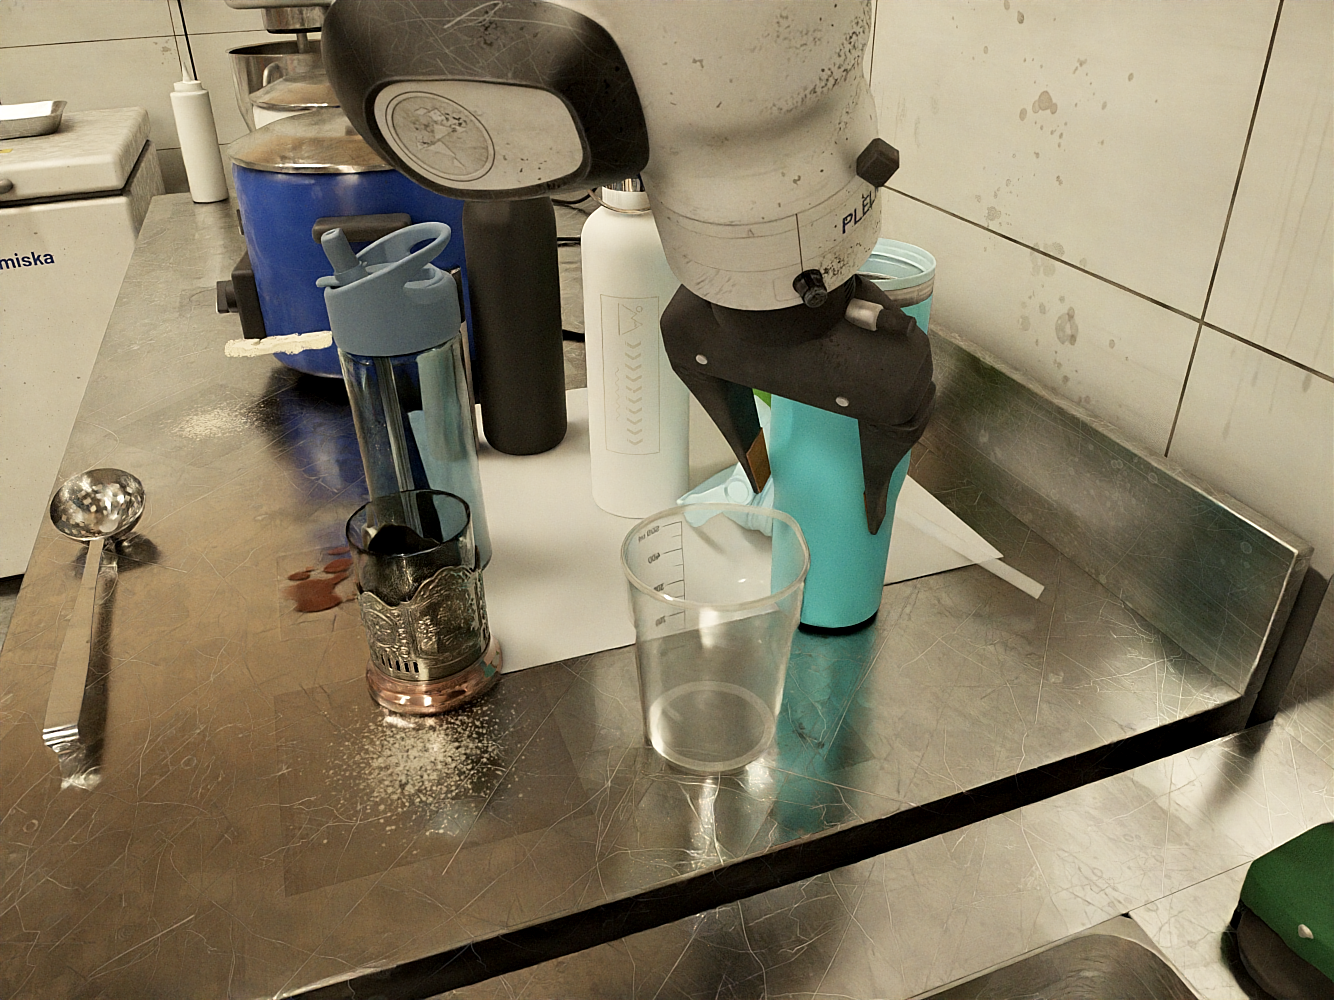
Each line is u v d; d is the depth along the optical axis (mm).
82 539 685
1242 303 553
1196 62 552
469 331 939
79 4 2141
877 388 426
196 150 1539
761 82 293
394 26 293
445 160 328
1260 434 558
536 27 285
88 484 724
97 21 2168
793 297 374
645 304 652
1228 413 576
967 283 791
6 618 1981
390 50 295
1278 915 411
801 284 365
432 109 309
